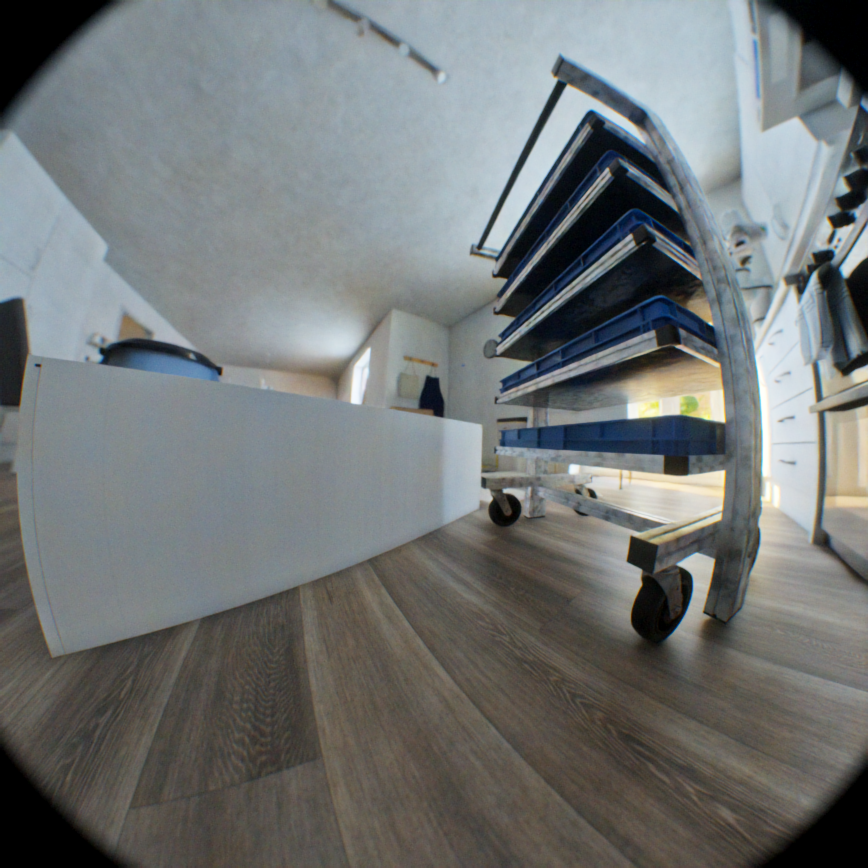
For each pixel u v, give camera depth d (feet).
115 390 0.590
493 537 2.321
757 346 2.414
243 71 1.622
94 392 0.523
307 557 1.345
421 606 1.222
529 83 2.222
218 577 0.902
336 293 9.581
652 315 0.903
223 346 14.215
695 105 1.682
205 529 0.886
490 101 2.631
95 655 0.371
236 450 1.042
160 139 2.103
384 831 0.228
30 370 0.326
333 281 8.685
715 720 0.341
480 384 10.756
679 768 0.261
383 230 6.203
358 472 1.722
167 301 7.818
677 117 2.008
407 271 8.313
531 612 1.146
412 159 3.945
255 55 1.453
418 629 1.028
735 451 0.806
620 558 1.655
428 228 6.170
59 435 0.421
